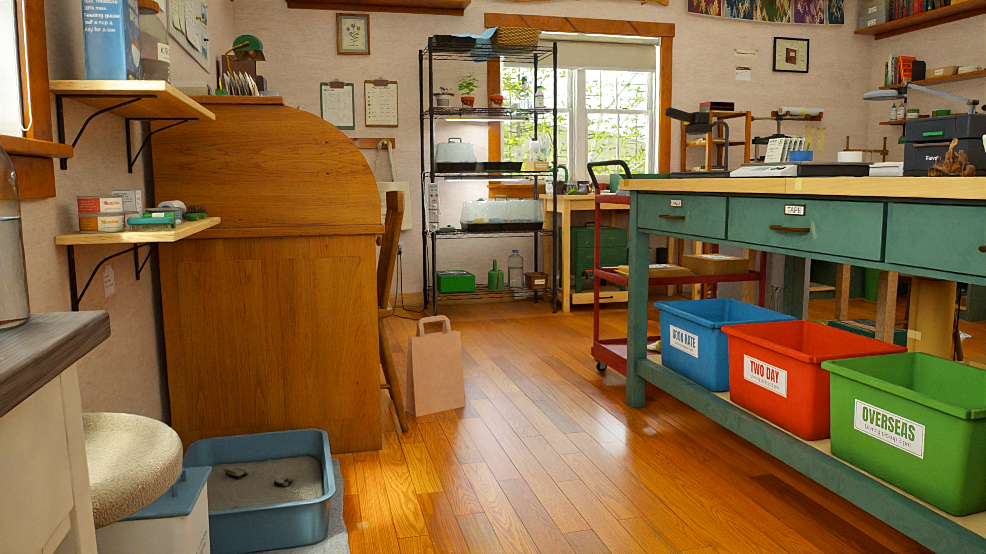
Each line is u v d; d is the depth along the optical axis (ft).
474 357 11.537
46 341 1.337
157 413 6.806
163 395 7.099
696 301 8.550
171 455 2.540
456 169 14.697
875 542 5.438
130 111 5.528
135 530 3.945
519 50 14.414
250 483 6.279
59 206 4.428
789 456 5.884
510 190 16.474
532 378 10.273
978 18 15.300
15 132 3.862
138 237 4.429
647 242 8.606
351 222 7.162
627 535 5.656
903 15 16.632
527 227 15.241
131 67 4.530
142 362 6.337
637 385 8.828
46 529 1.378
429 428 8.209
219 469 6.573
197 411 7.016
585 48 16.571
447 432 8.074
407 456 7.365
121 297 5.758
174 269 6.796
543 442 7.734
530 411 8.790
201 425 7.043
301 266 7.089
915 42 17.068
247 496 5.990
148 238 4.444
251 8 14.616
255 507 5.256
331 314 7.226
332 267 7.167
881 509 4.877
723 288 12.367
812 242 5.450
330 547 5.448
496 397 9.378
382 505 6.235
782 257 11.631
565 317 14.860
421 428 8.210
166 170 6.662
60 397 1.497
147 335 6.565
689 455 7.307
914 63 16.585
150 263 6.801
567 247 15.219
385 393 9.594
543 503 6.253
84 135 4.959
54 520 1.422
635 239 8.568
